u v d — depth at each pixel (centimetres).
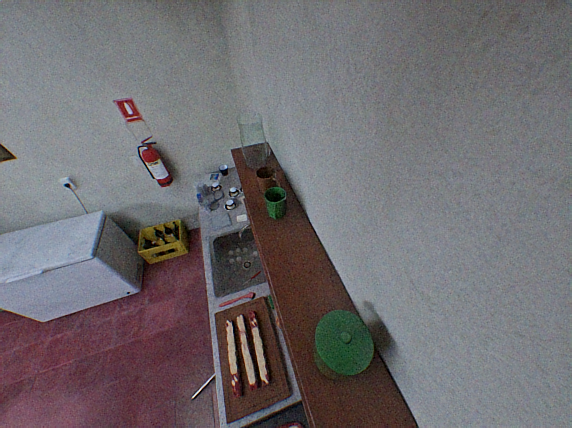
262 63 88.1
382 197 37.4
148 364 209.4
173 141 218.7
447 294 29.6
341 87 40.4
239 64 142.0
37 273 182.7
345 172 47.2
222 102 207.9
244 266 191.8
